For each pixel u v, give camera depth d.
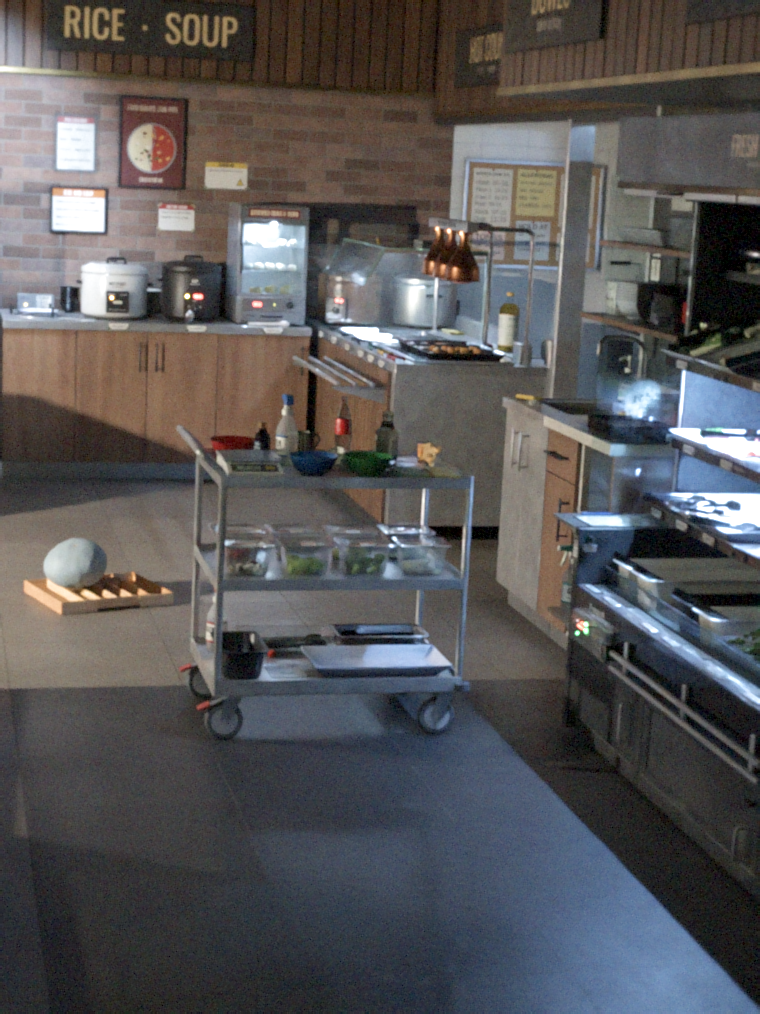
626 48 6.047
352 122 10.969
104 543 8.673
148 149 10.715
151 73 10.623
